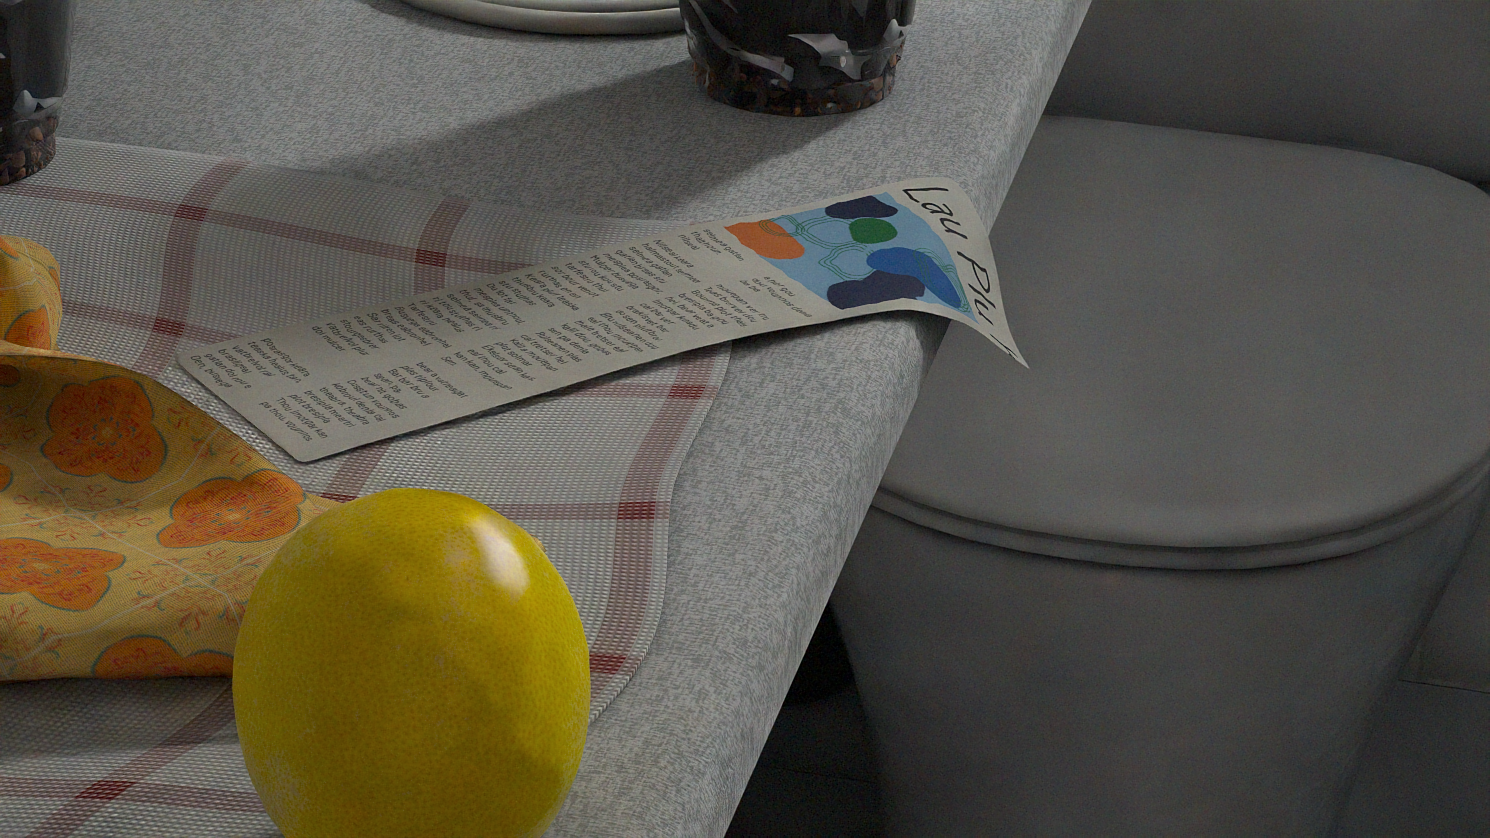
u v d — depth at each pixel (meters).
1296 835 1.897
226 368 0.825
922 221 0.912
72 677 0.695
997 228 1.909
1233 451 1.699
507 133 0.953
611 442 0.799
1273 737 1.792
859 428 0.818
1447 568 1.805
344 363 0.829
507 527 0.643
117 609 0.696
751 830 2.253
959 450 1.695
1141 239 1.901
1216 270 1.871
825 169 0.939
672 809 0.679
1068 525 1.660
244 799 0.671
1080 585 1.705
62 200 0.904
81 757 0.681
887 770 1.927
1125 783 1.805
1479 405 1.759
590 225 0.900
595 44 1.011
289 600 0.628
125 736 0.689
